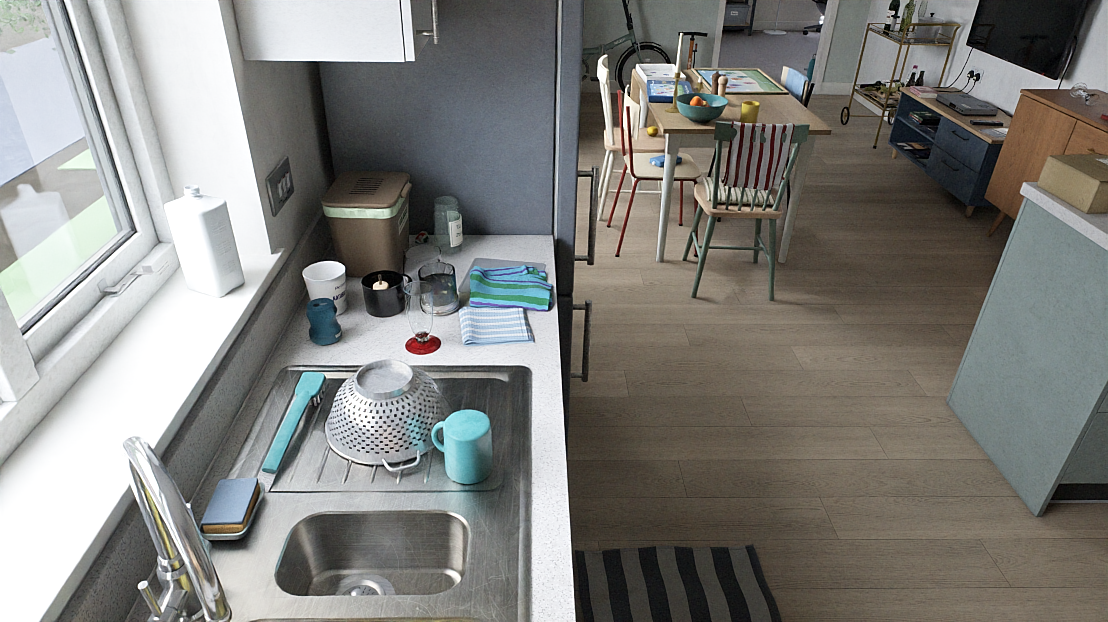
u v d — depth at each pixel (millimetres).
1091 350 2112
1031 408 2364
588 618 1990
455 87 1802
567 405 2342
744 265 3829
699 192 3504
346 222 1683
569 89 1810
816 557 2193
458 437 1142
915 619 2015
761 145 3073
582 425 2702
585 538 2243
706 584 2097
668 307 3446
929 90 4936
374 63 1768
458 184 1936
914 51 5714
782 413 2778
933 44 5118
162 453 1092
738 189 3445
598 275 3711
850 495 2415
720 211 3310
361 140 1868
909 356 3122
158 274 1407
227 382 1277
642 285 3627
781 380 2960
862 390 2910
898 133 5277
